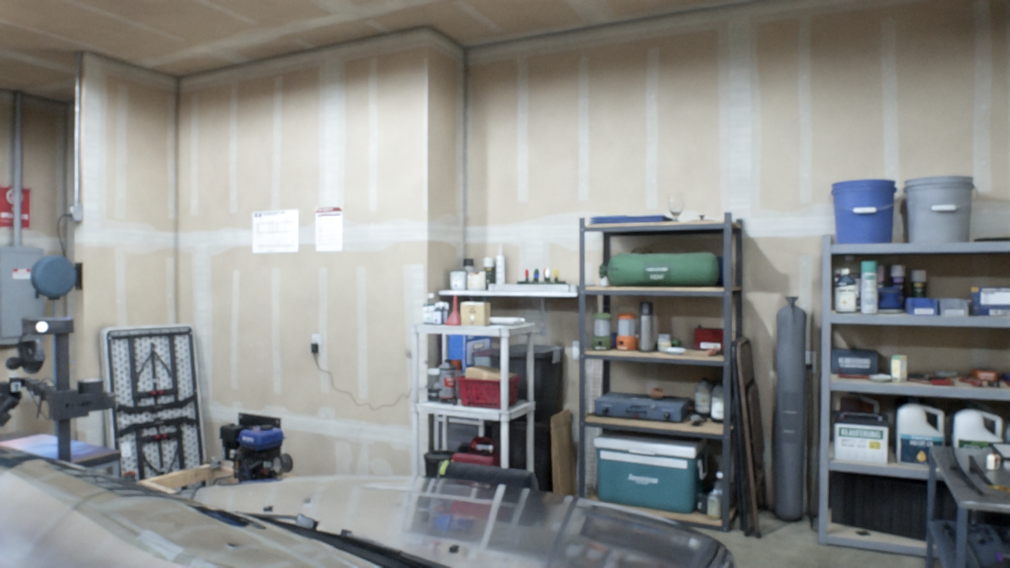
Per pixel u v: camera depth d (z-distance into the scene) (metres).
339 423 4.307
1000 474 2.395
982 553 2.454
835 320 3.064
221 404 4.784
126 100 4.599
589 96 4.027
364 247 4.209
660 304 3.848
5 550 0.441
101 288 4.449
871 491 3.110
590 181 4.028
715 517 3.327
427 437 4.014
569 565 1.466
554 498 2.232
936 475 2.882
